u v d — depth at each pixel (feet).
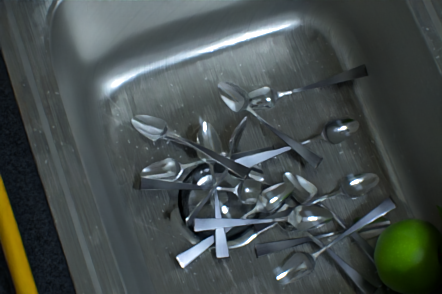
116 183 3.388
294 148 3.379
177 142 3.422
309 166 3.436
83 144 2.957
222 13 3.476
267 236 3.358
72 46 3.158
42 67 2.844
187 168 3.430
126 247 3.258
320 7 3.556
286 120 3.489
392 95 3.327
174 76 3.533
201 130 3.390
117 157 3.432
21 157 2.746
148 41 3.469
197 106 3.501
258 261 3.328
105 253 2.671
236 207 3.438
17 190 2.715
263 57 3.562
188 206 3.430
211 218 3.289
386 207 3.283
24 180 2.724
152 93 3.513
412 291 3.126
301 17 3.588
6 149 2.753
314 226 3.315
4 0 2.895
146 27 3.367
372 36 3.326
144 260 3.306
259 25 3.576
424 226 3.131
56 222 2.677
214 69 3.544
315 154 3.355
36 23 2.888
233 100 3.505
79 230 2.684
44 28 2.884
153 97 3.508
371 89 3.476
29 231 2.678
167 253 3.330
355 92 3.517
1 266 2.457
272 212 3.353
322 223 3.318
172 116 3.489
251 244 3.349
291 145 3.381
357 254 3.336
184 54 3.548
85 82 3.422
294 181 3.410
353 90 3.520
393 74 3.248
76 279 2.628
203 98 3.511
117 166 3.419
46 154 2.739
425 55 2.920
